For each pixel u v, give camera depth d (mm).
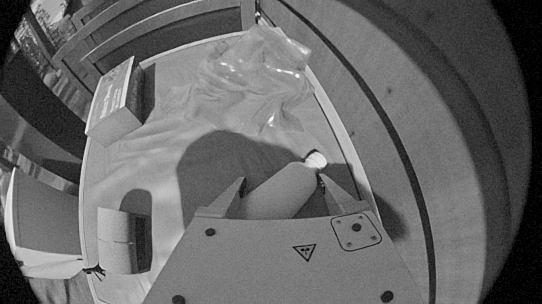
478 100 57
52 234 333
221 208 123
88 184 198
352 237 76
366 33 201
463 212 83
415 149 170
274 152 224
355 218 91
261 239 86
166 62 326
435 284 93
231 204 140
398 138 210
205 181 208
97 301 96
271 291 54
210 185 205
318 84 279
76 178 811
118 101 199
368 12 175
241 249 79
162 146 230
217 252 77
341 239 77
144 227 171
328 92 386
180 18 366
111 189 198
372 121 264
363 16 189
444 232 108
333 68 339
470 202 75
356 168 212
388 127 228
